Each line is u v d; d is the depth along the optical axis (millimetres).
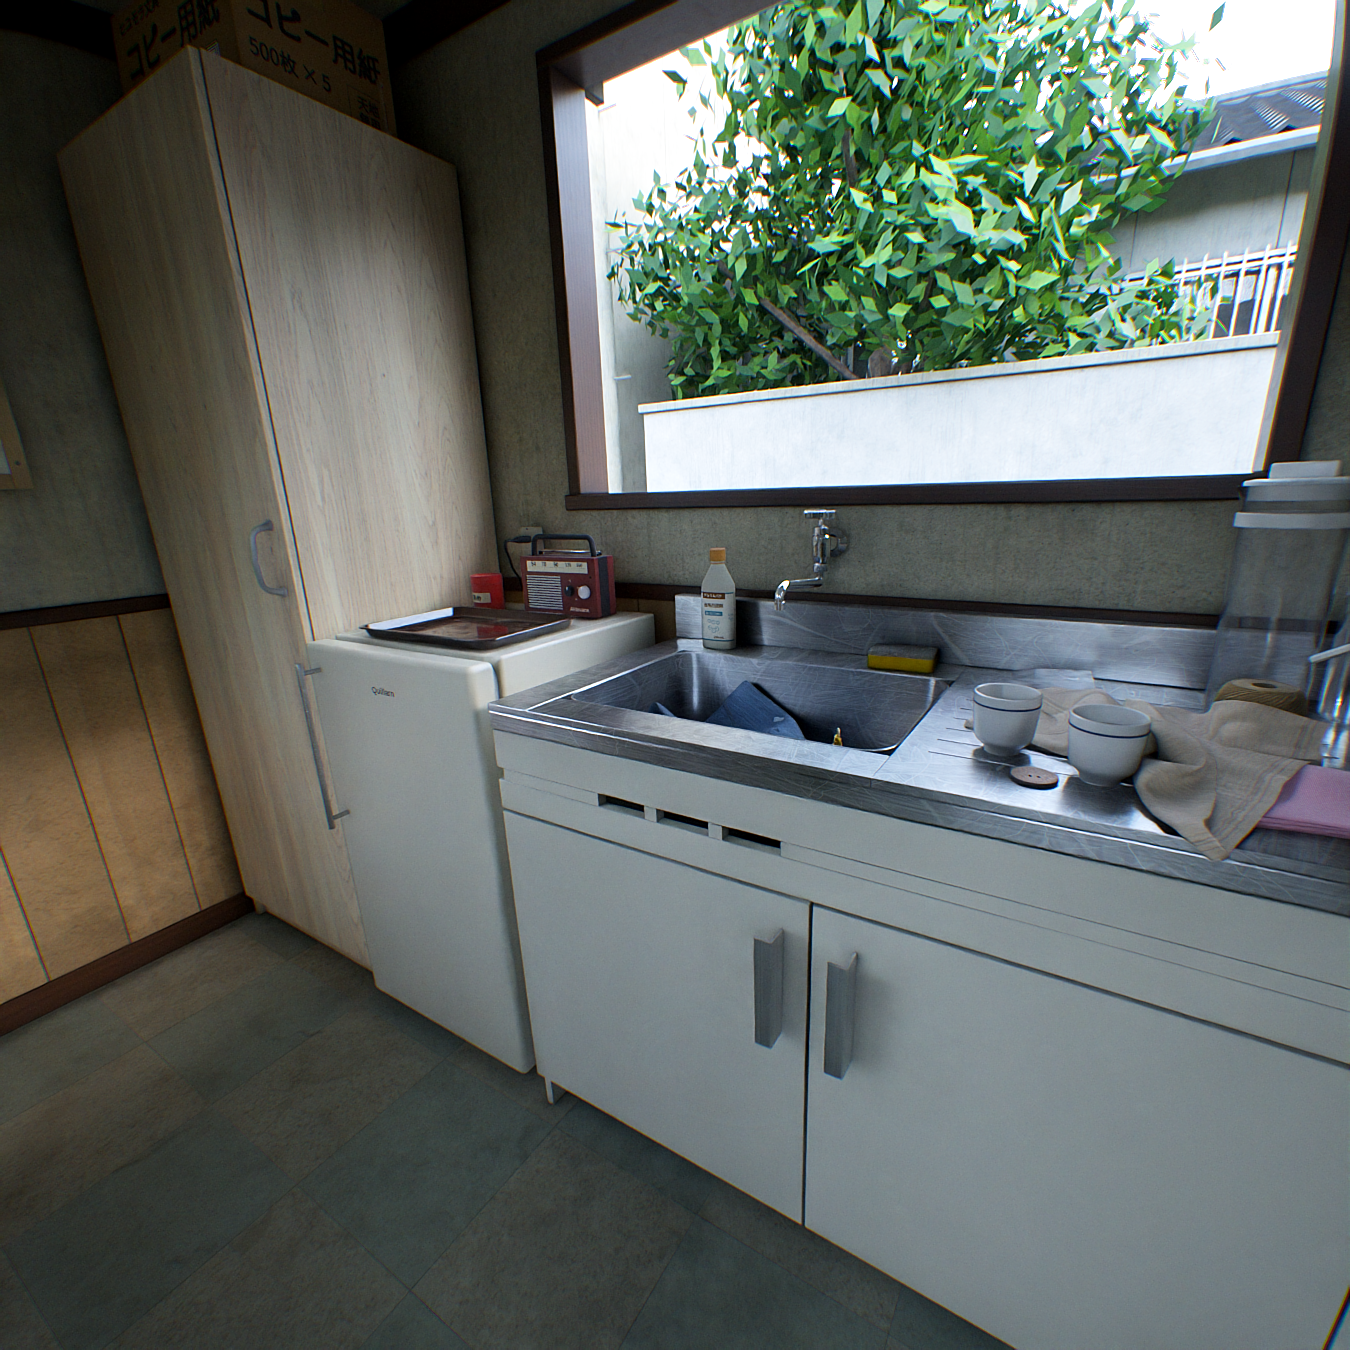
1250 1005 578
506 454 1603
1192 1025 607
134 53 1278
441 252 1443
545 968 1117
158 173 1160
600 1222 1045
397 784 1229
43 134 1333
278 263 1178
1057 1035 677
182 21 1189
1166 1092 635
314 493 1283
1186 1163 643
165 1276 989
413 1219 1058
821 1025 836
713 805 835
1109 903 617
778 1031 862
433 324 1450
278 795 1556
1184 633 958
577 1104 1251
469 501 1594
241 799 1676
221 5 1133
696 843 866
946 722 867
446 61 1404
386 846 1310
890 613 1176
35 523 1403
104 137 1222
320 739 1379
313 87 1251
